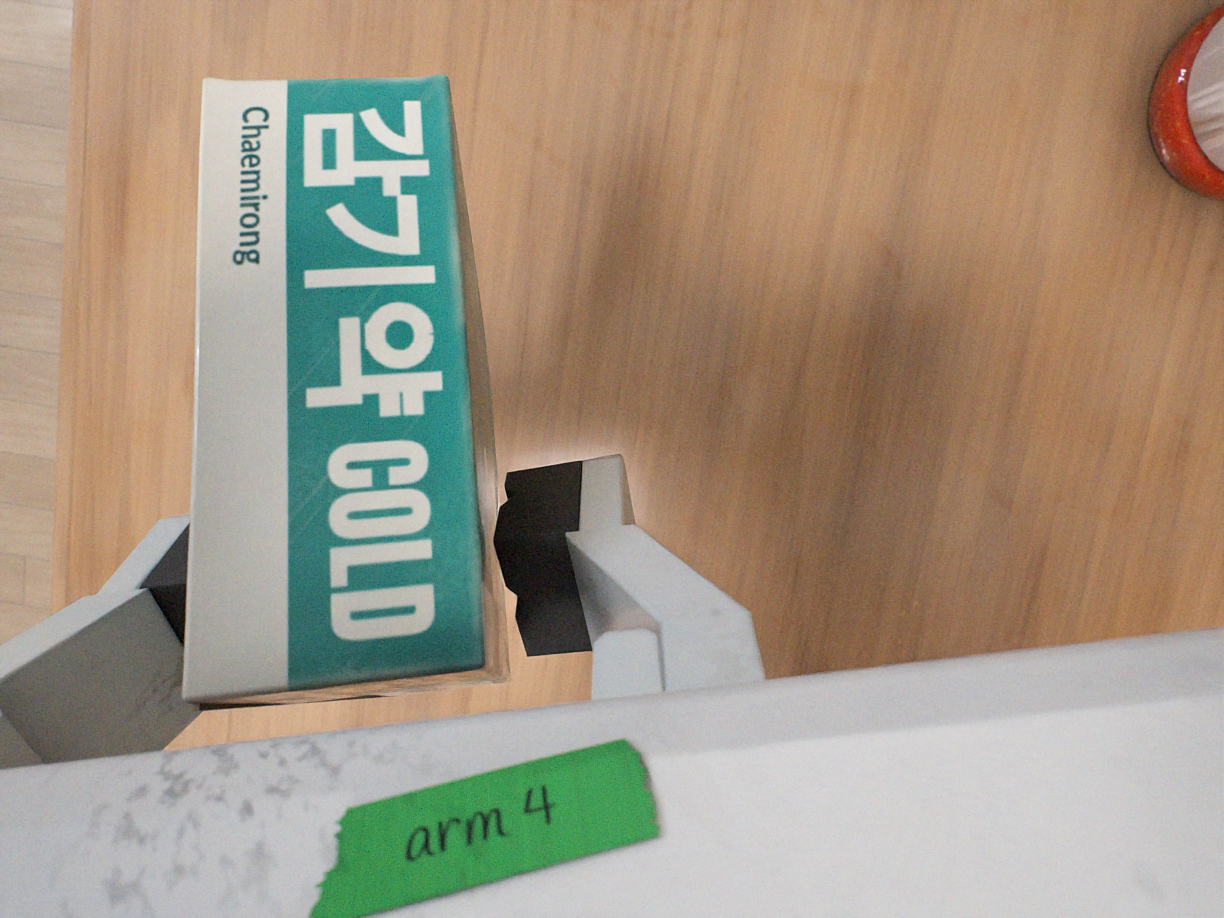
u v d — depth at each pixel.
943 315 0.290
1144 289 0.284
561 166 0.292
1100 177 0.280
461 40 0.288
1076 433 0.293
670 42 0.283
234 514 0.068
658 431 0.304
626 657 0.065
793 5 0.278
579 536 0.082
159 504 0.323
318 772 0.050
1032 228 0.284
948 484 0.300
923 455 0.299
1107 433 0.293
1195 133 0.250
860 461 0.301
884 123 0.282
